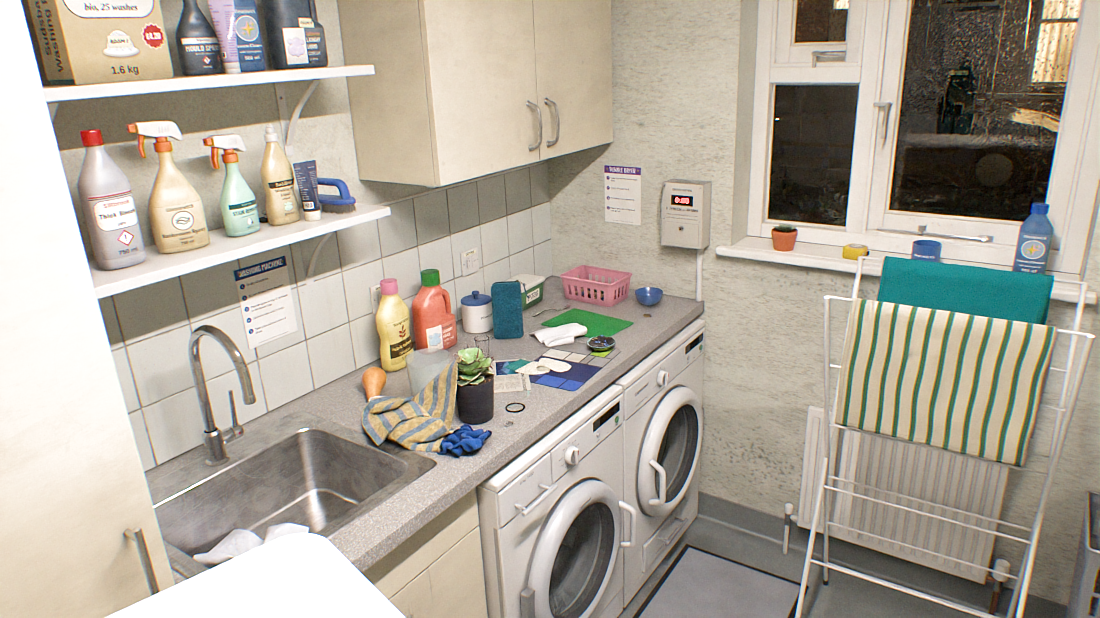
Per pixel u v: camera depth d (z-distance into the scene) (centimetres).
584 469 201.8
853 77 224.1
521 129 213.0
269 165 167.2
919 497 230.3
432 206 231.5
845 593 246.4
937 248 213.2
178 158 161.8
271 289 186.8
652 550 252.3
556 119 220.1
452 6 181.5
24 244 87.6
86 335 95.4
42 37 128.4
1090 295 190.1
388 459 170.2
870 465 237.0
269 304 187.1
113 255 140.1
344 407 193.6
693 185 241.1
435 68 180.2
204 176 167.5
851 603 241.9
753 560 264.2
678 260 261.4
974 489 220.2
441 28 179.6
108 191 137.1
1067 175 202.4
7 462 89.8
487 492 169.7
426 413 176.9
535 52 212.5
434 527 159.8
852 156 234.5
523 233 274.5
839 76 226.3
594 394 202.9
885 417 178.2
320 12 186.0
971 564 208.6
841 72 225.6
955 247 222.5
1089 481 207.3
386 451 171.1
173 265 142.9
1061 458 209.7
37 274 89.4
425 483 158.3
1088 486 207.8
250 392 151.1
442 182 189.0
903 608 238.6
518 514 177.3
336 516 176.5
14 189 85.8
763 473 268.5
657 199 258.7
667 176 253.7
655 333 233.5
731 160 239.0
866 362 176.3
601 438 206.4
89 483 98.7
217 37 148.4
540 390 198.6
